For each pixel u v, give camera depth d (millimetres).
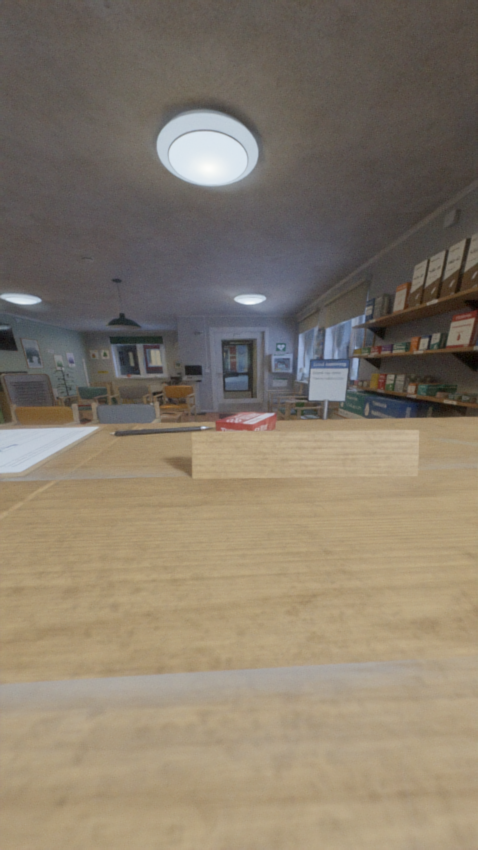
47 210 1809
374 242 2329
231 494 224
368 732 78
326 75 984
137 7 793
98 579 136
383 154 1356
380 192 1655
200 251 2477
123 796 67
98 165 1411
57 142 1265
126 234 2147
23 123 1165
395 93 1052
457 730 78
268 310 5135
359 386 2487
